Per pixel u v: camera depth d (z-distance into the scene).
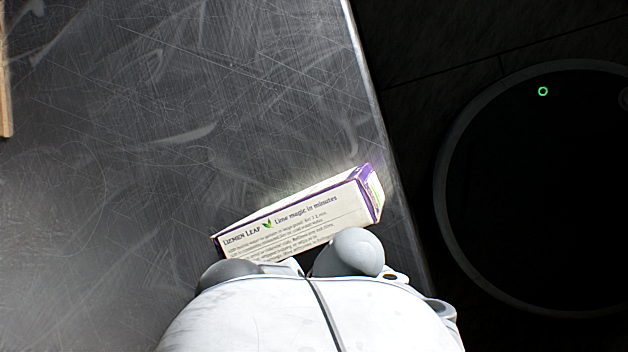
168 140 0.321
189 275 0.328
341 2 0.291
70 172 0.338
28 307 0.356
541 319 1.154
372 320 0.075
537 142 0.892
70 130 0.335
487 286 0.937
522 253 0.917
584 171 0.881
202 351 0.069
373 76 0.978
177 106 0.317
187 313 0.081
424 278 0.300
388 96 1.172
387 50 1.162
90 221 0.339
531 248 0.913
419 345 0.073
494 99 0.899
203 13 0.308
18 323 0.359
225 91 0.310
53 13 0.328
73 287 0.347
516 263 0.921
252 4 0.301
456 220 0.934
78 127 0.333
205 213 0.321
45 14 0.330
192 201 0.322
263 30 0.301
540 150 0.893
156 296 0.334
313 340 0.070
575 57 1.084
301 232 0.234
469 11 1.118
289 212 0.234
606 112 0.865
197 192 0.321
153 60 0.318
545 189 0.898
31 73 0.336
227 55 0.307
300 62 0.299
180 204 0.324
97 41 0.324
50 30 0.330
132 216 0.332
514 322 1.166
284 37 0.299
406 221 0.297
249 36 0.303
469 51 1.126
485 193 0.919
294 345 0.068
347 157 0.299
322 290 0.082
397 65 1.161
